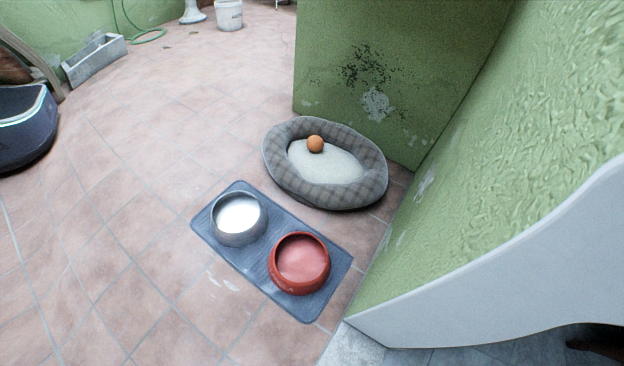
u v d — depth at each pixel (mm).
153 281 577
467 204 246
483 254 162
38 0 908
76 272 530
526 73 223
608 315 109
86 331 434
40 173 707
